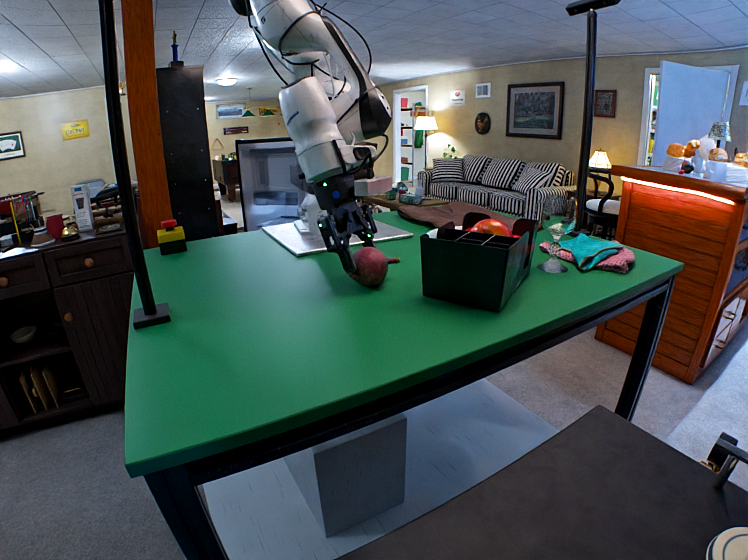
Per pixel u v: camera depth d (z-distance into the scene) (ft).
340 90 2.567
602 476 1.082
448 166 18.604
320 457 2.720
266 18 2.122
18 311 5.379
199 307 2.125
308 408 1.334
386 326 1.889
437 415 4.568
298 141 2.114
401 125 26.654
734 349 6.803
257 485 3.608
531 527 0.948
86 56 9.941
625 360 6.782
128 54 5.077
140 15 4.938
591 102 3.006
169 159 6.191
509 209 14.786
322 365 1.584
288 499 3.464
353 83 2.238
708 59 9.608
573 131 14.776
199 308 2.113
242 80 20.347
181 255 3.083
